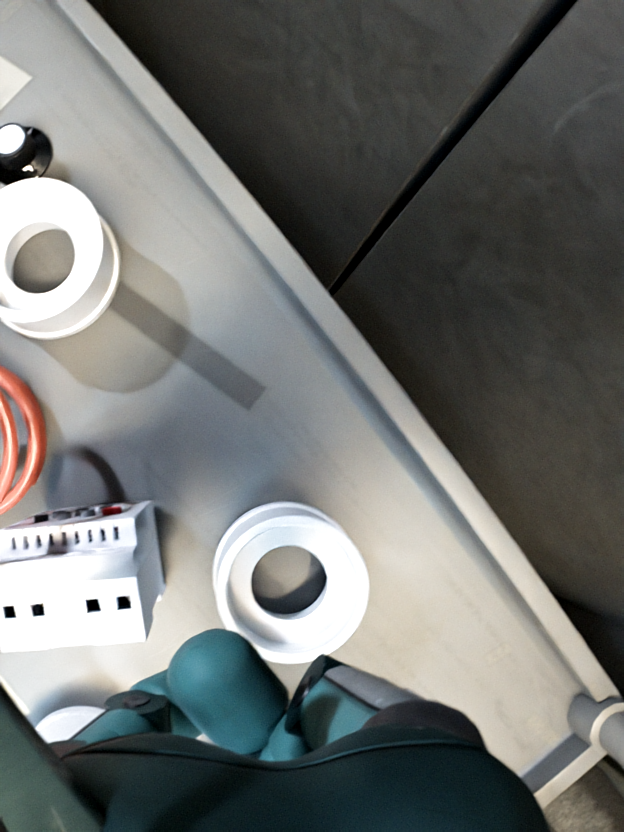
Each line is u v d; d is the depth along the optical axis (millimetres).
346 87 388
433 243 442
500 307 421
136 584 252
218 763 84
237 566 325
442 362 585
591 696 353
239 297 354
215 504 352
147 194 350
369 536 359
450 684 363
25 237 338
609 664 574
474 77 281
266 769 85
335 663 147
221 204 338
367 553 359
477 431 626
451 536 363
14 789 67
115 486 348
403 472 361
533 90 254
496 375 500
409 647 361
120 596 263
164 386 350
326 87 409
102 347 347
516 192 319
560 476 517
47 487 344
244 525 329
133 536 266
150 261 350
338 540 312
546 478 547
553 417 459
